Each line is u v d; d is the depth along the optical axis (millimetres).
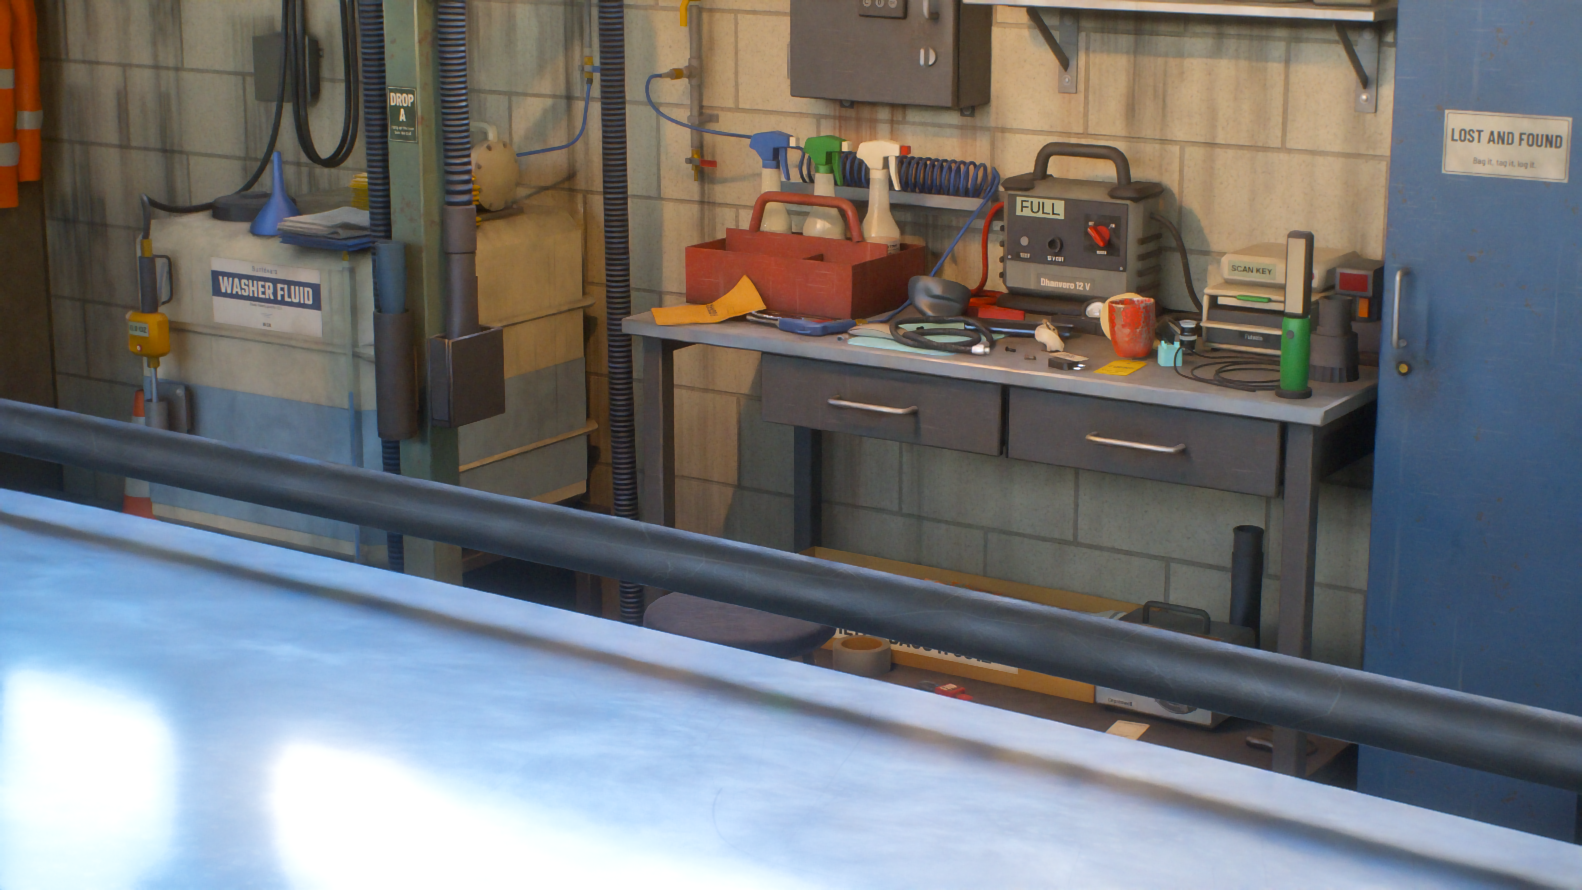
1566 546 4146
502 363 4796
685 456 5712
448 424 4707
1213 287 4603
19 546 1096
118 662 891
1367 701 877
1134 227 4806
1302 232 4196
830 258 5024
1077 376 4412
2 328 6647
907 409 4595
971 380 4547
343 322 5138
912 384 4613
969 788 846
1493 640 4245
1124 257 4816
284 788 761
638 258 5675
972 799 830
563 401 5624
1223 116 4855
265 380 5290
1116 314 4526
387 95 4692
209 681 876
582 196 5727
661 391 4939
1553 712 853
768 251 5101
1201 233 4927
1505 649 4236
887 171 4999
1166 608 4711
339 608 1036
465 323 4704
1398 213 4191
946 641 962
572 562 1052
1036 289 4936
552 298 5549
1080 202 4844
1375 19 4412
